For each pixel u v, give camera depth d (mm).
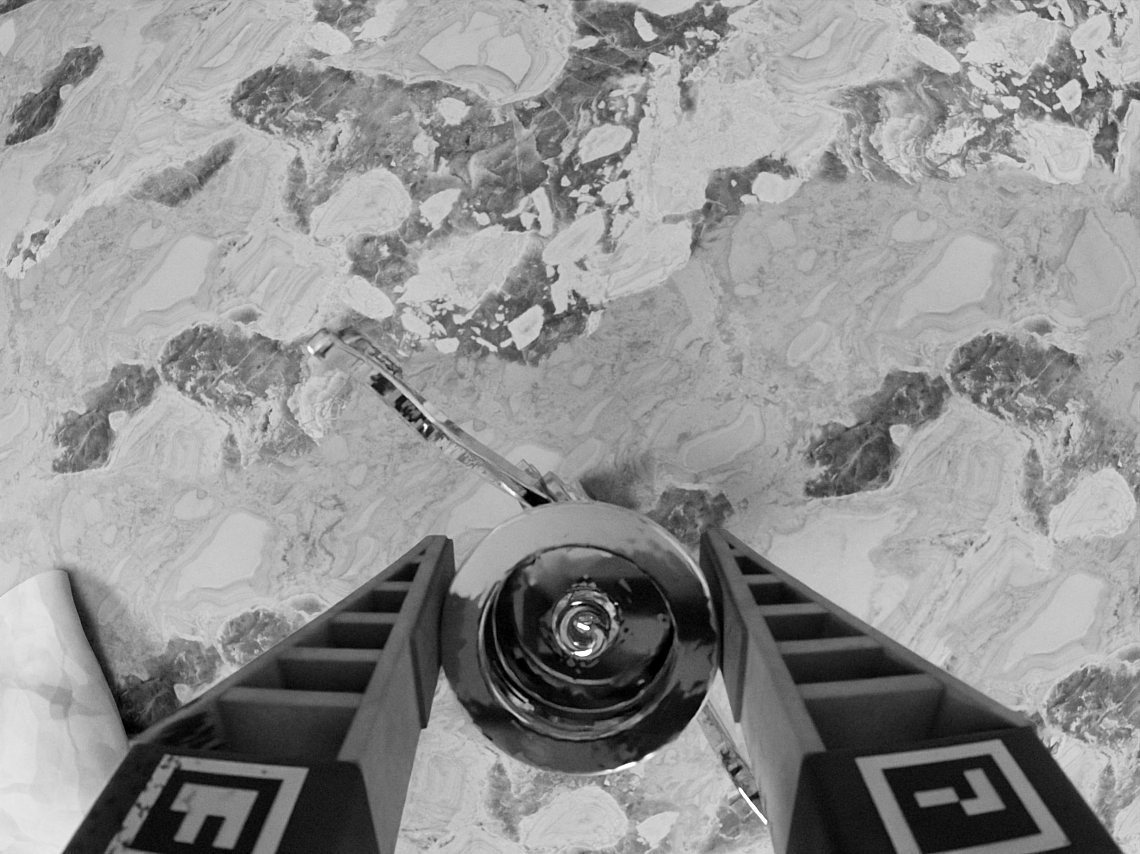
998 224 303
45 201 339
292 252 326
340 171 326
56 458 332
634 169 316
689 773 304
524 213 319
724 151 313
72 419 332
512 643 147
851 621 113
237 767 81
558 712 143
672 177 314
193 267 330
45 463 333
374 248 323
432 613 128
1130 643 290
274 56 332
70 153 339
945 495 300
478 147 321
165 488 327
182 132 334
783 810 90
